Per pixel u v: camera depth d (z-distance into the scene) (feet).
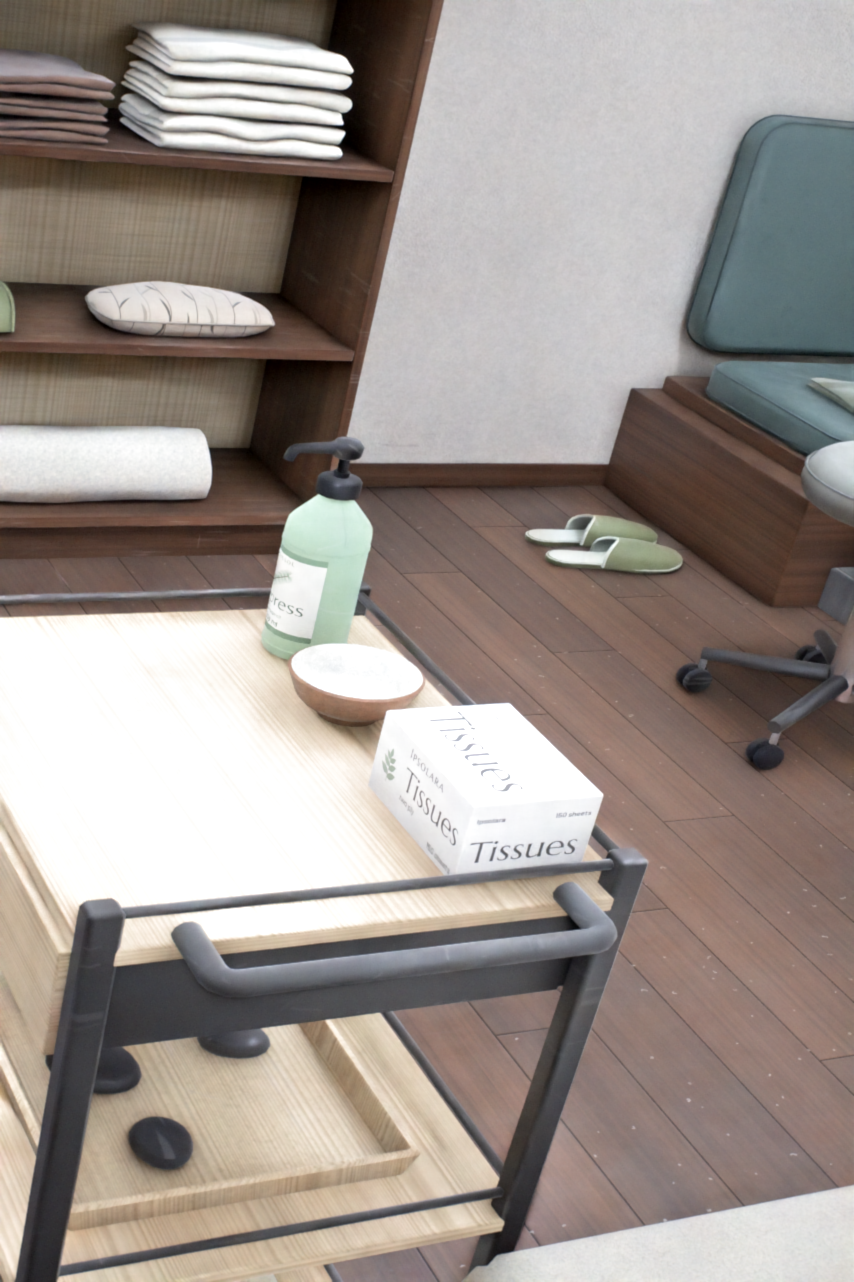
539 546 12.548
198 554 11.496
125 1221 4.383
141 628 4.958
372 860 4.106
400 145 10.516
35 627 4.864
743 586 12.443
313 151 10.456
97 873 3.890
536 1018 7.772
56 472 10.906
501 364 12.957
